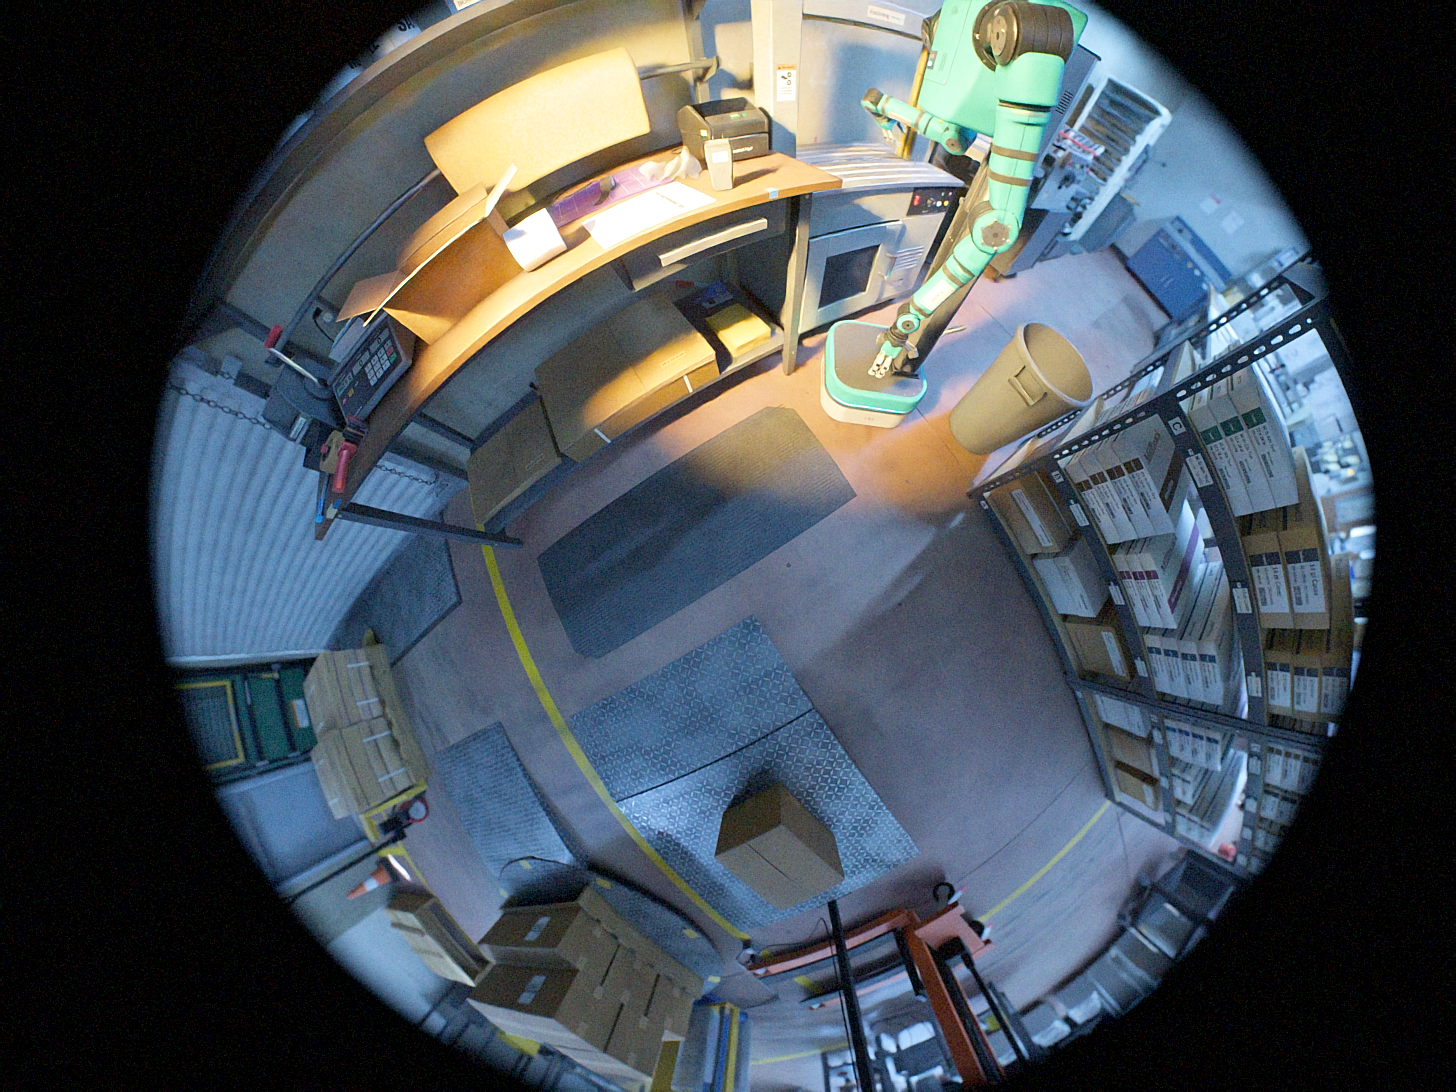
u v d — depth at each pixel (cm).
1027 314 149.0
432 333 39.7
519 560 121.4
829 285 135.0
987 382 95.2
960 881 77.2
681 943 68.0
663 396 106.5
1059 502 89.6
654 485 126.1
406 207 29.8
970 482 122.9
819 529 120.6
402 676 106.8
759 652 109.2
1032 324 74.9
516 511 105.7
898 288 129.6
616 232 43.6
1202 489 29.5
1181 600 44.2
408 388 39.2
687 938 69.3
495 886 74.9
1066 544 90.4
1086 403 66.1
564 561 120.1
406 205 29.3
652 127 52.5
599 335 106.8
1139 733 60.1
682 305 125.5
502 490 103.7
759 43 25.9
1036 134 14.6
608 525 123.0
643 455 130.0
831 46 35.9
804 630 112.4
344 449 33.3
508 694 107.2
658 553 119.8
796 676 108.6
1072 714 94.8
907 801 93.1
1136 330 154.1
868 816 87.8
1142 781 55.3
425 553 123.8
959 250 40.7
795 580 116.6
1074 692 97.5
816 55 39.3
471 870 76.2
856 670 108.2
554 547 121.6
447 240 35.0
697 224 50.3
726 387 136.1
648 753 98.7
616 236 43.2
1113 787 71.6
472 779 92.8
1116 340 148.1
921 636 109.8
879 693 105.6
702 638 112.8
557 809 93.8
